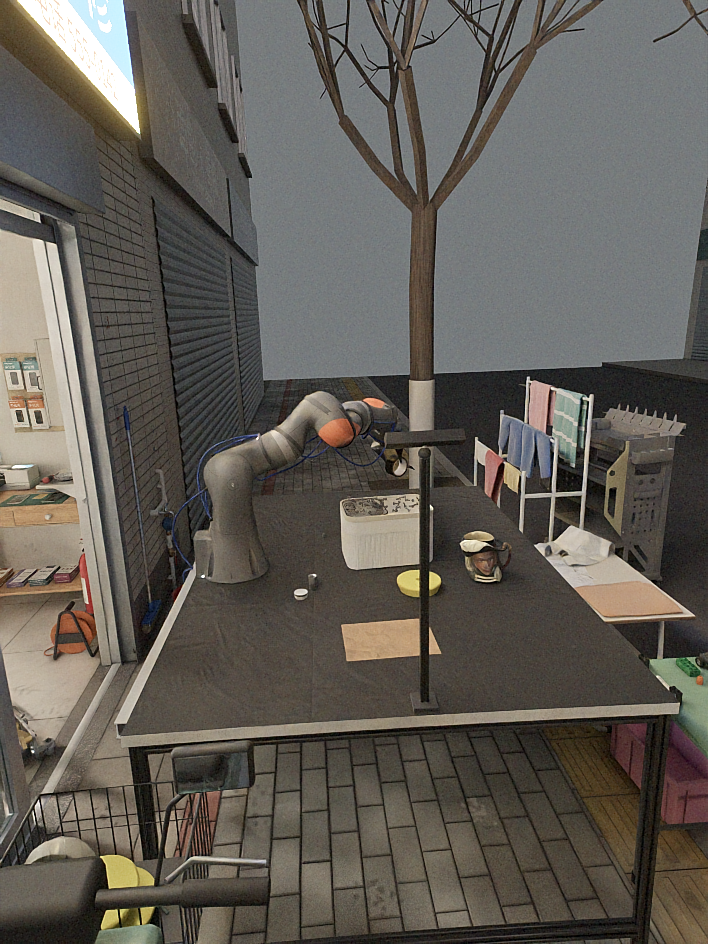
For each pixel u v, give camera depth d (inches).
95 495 114.88
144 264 145.96
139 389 135.47
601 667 59.93
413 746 98.50
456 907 72.74
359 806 87.30
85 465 113.21
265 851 80.74
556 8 171.32
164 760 97.37
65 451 150.87
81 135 94.35
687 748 93.90
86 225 108.07
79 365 108.60
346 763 95.32
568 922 62.46
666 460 135.33
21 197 81.79
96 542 117.36
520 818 84.57
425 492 49.41
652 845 59.39
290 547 92.35
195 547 82.01
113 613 121.58
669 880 75.69
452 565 84.16
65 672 122.35
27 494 140.39
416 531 83.16
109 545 118.48
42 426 146.29
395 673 59.74
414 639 65.62
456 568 83.16
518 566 83.26
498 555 78.83
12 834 80.64
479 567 78.01
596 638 65.05
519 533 95.24
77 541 157.28
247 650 64.62
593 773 92.28
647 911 61.35
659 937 69.29
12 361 142.55
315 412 81.88
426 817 85.06
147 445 139.64
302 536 96.71
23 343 143.38
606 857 78.72
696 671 68.00
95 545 117.51
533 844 80.64
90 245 109.65
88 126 97.82
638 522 140.48
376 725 53.53
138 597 127.18
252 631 68.41
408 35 165.44
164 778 93.68
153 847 56.03
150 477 140.85
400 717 53.47
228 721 53.61
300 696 56.67
